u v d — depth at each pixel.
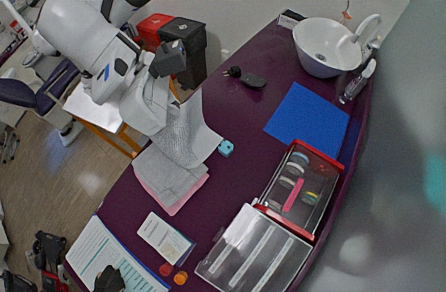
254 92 0.635
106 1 0.175
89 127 0.805
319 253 0.355
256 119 0.592
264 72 0.675
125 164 1.506
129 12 0.218
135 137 1.606
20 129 1.714
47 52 0.314
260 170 0.527
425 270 0.097
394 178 0.250
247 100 0.621
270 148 0.553
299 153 0.473
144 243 0.448
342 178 0.430
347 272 0.229
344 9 0.611
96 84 0.206
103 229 0.440
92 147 1.573
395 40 0.443
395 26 0.465
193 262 0.431
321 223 0.397
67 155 1.542
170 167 0.501
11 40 1.231
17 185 1.387
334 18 0.689
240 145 0.557
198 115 0.525
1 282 0.745
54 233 1.225
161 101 0.292
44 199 1.349
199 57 1.430
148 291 0.379
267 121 0.589
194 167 0.506
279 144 0.558
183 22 1.212
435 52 0.198
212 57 1.592
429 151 0.179
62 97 1.161
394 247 0.167
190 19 1.216
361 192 0.342
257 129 0.578
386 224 0.212
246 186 0.510
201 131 0.552
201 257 0.437
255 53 0.720
